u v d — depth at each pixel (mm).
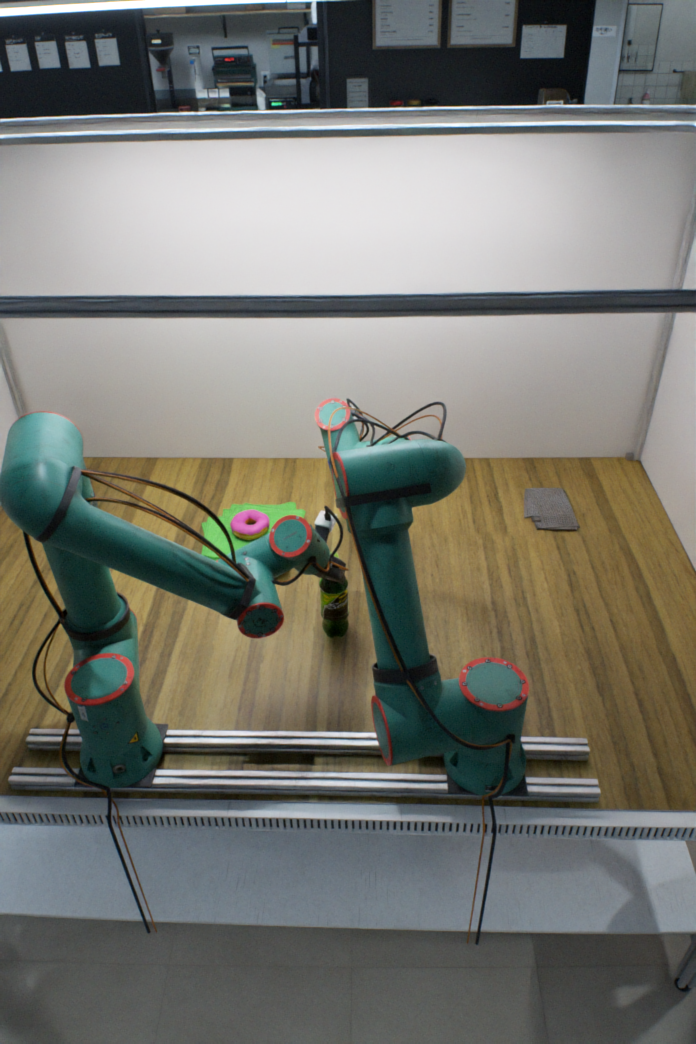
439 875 1885
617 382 2190
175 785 1433
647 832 1384
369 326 2120
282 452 2375
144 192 1940
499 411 2259
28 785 1458
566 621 1781
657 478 2174
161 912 1831
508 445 2326
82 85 3909
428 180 1893
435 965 1935
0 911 1839
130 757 1407
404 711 1274
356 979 1914
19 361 2233
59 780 1444
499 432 2300
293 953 1969
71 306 874
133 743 1402
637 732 1531
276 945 1986
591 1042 1779
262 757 1505
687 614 1790
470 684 1317
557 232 1953
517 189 1897
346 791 1427
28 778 1449
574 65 3811
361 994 1886
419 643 1292
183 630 1791
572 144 1832
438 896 1844
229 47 6311
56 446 1187
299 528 1377
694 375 1924
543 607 1820
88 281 2083
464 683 1319
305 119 1808
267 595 1309
